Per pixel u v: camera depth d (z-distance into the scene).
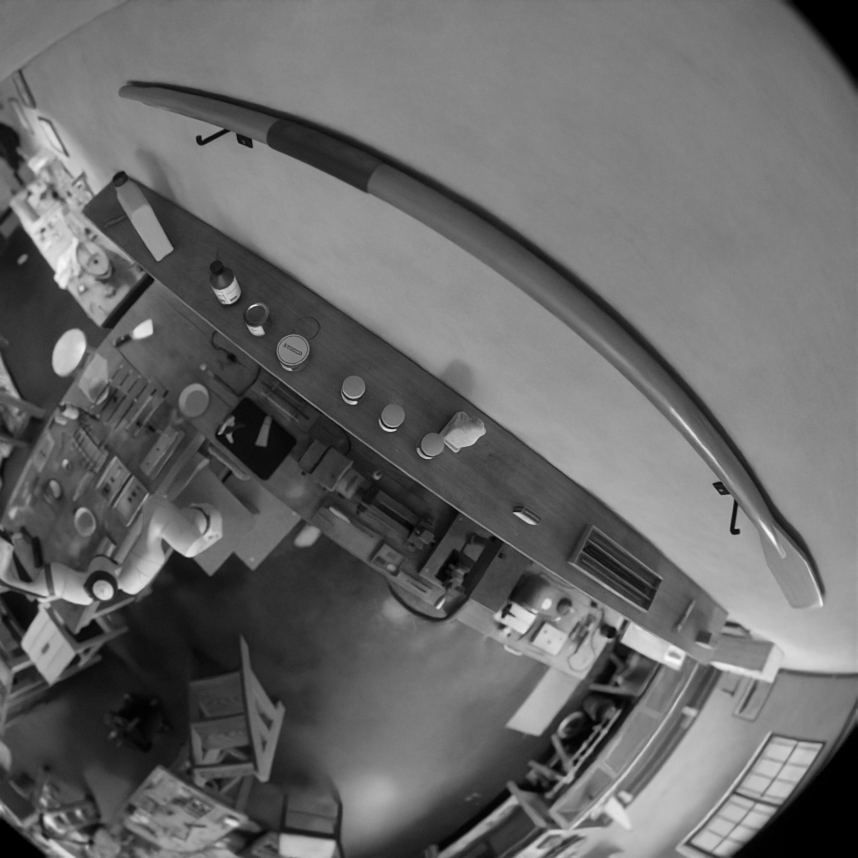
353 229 0.551
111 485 1.200
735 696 0.959
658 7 0.076
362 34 0.233
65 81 0.467
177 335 1.416
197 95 0.396
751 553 0.466
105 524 1.154
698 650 0.712
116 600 1.391
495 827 1.328
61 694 1.307
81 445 1.209
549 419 0.662
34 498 1.097
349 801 1.496
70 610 0.996
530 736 1.808
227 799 0.943
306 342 0.766
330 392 0.786
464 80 0.241
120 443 1.257
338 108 0.344
